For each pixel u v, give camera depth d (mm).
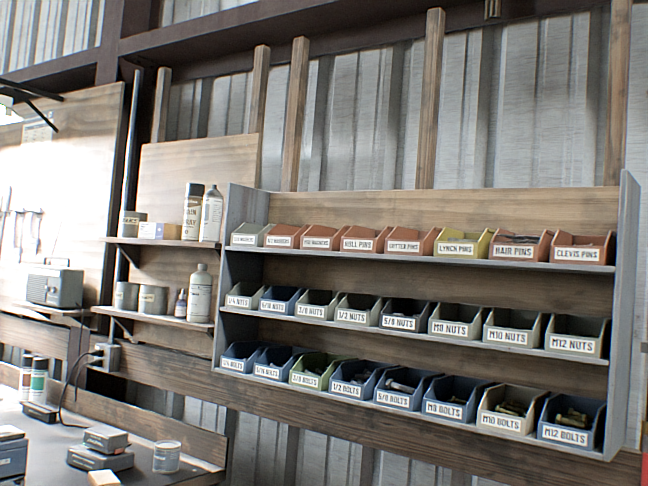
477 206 1474
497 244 1255
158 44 2322
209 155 2065
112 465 1712
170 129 2543
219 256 1875
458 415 1272
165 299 2038
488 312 1352
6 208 2854
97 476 1614
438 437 1502
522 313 1376
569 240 1308
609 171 1318
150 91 2633
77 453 1739
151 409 2465
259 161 1989
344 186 1983
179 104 2527
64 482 1622
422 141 1602
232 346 1739
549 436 1159
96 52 2579
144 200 2257
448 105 1784
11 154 2918
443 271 1513
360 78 1988
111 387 2600
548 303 1353
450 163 1764
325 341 1708
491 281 1437
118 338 2362
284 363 1735
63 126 2651
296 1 1914
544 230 1246
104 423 2251
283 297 1720
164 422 2049
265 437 2089
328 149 2059
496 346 1235
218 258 1888
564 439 1142
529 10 1656
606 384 1267
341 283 1693
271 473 2059
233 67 2340
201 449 1932
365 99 1963
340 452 1902
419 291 1547
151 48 2356
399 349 1567
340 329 1681
